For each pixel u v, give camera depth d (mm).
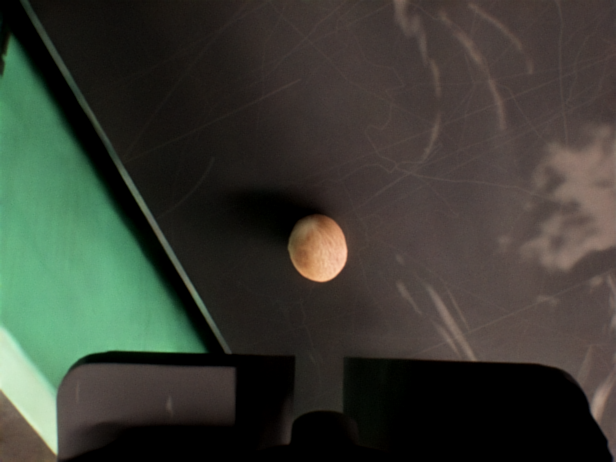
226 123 344
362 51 332
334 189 368
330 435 148
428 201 377
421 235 388
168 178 356
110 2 311
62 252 309
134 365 169
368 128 353
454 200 379
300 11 320
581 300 422
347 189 369
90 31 316
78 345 299
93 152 368
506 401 171
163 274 406
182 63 327
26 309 272
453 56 338
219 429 172
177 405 171
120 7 312
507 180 375
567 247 401
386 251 391
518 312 422
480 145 363
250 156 354
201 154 351
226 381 170
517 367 173
